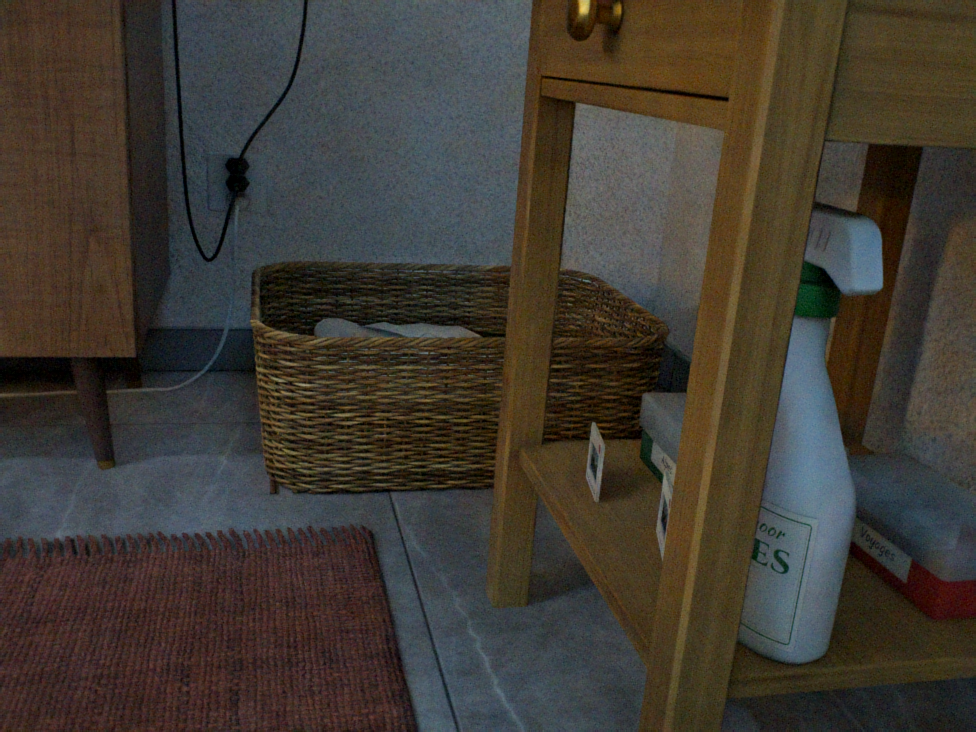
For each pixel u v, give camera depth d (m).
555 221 0.816
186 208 1.382
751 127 0.438
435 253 1.553
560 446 0.882
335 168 1.477
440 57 1.458
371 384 1.094
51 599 0.882
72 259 1.018
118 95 0.977
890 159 0.865
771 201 0.444
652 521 0.748
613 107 0.619
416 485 1.153
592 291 1.474
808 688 0.577
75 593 0.895
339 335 1.325
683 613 0.512
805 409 0.548
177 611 0.878
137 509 1.069
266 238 1.488
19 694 0.754
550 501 0.782
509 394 0.862
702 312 0.486
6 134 0.967
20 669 0.784
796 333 0.549
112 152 0.993
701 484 0.489
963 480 0.935
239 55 1.396
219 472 1.175
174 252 1.465
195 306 1.498
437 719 0.766
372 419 1.107
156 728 0.728
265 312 1.390
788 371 0.553
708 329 0.480
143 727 0.728
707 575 0.504
